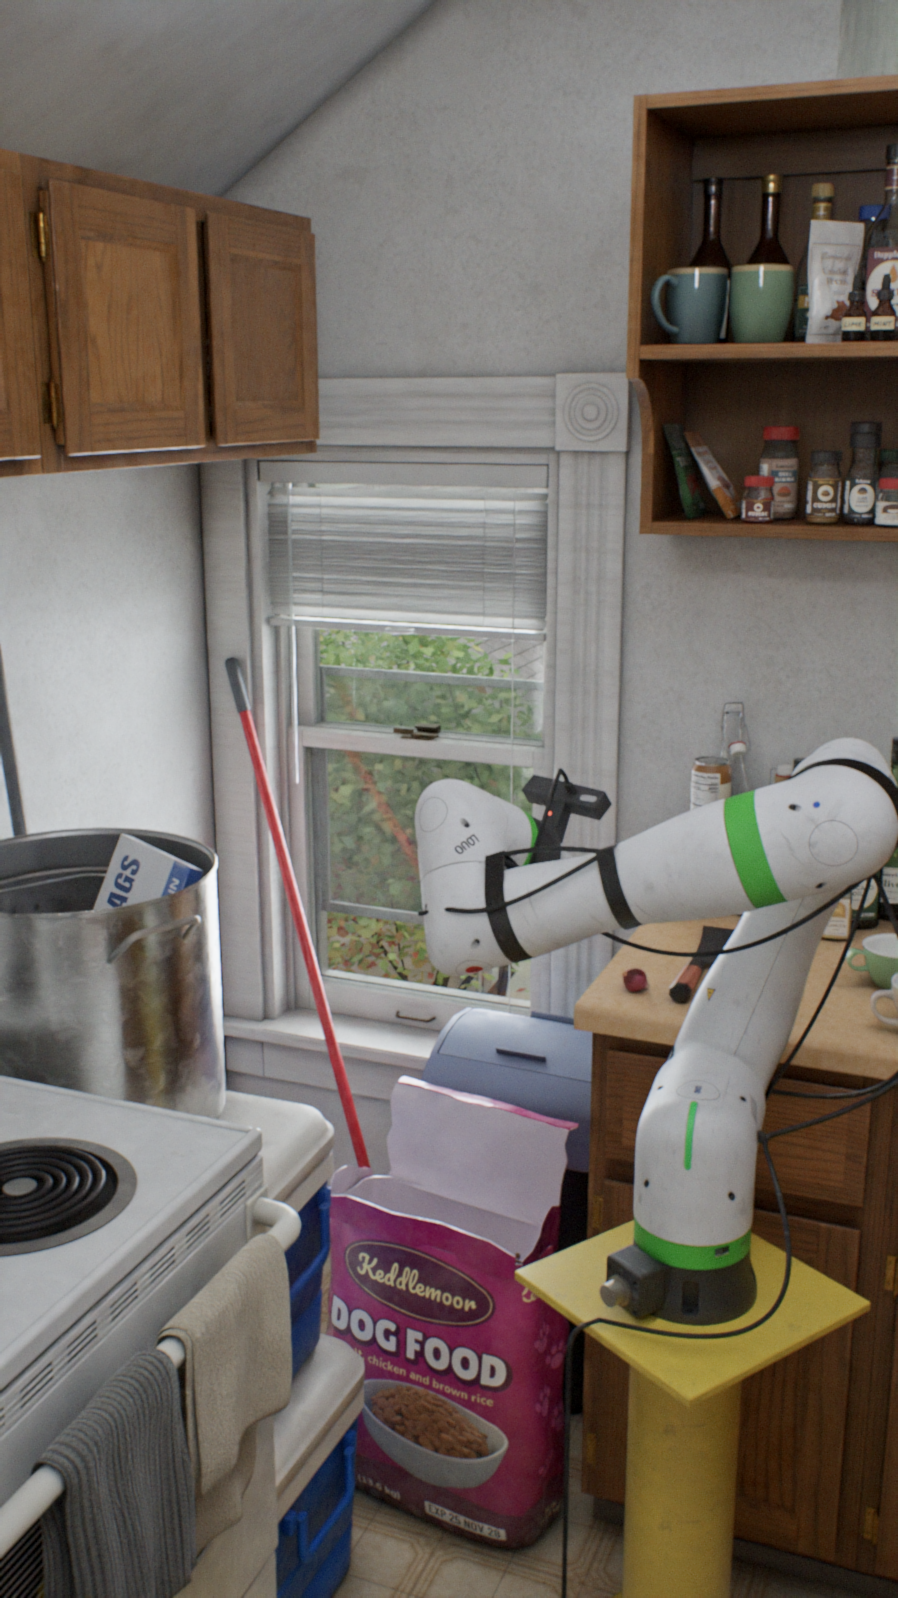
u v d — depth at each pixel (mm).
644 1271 1669
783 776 2462
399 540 2714
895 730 2437
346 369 2651
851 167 2237
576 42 2369
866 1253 2021
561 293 2473
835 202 2273
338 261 2608
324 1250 2075
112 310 1979
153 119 2283
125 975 1882
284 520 2791
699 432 2434
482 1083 2497
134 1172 1588
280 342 2398
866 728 2454
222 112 2382
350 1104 2707
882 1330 2039
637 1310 1671
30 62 1972
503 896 1662
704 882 1568
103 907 2131
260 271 2320
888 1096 1955
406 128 2506
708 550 2483
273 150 2605
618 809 2655
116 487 2566
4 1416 1283
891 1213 1993
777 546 2438
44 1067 1885
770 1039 1797
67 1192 1529
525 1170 2324
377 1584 2253
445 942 1685
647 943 2304
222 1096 2090
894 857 2364
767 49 2265
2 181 1747
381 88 2506
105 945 1860
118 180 1987
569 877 1643
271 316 2364
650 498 2297
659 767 2607
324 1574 2167
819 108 2070
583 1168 2435
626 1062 2070
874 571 2389
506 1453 2250
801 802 1536
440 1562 2295
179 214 2089
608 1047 2095
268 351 2366
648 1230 1698
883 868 2376
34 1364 1321
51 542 2417
